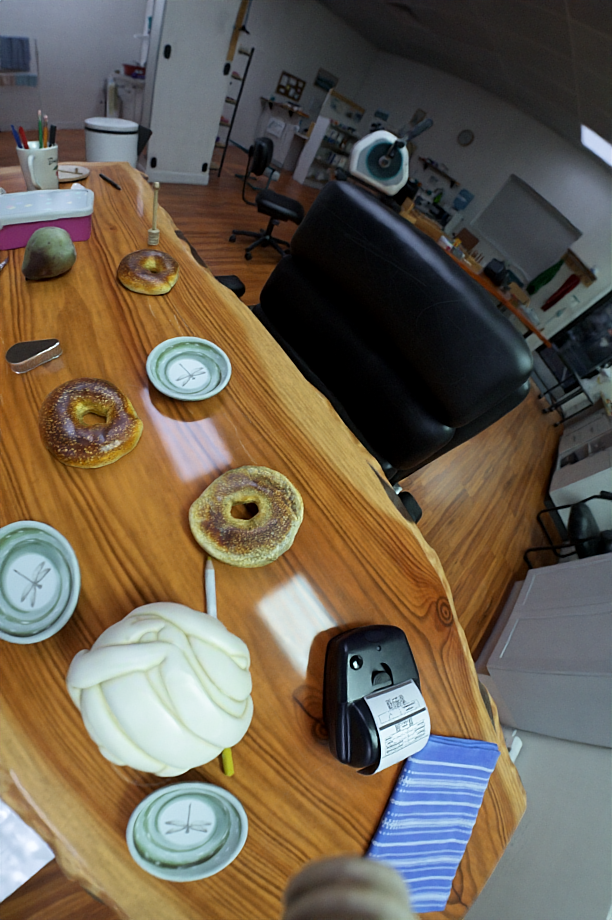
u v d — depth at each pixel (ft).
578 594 3.204
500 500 5.911
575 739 2.268
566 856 1.104
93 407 0.770
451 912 0.414
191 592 0.735
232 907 0.332
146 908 0.268
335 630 0.844
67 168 1.297
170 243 1.333
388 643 0.772
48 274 0.869
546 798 1.869
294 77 9.281
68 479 0.708
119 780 0.438
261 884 0.392
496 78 5.534
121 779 0.441
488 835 0.626
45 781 0.360
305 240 1.345
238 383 1.092
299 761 0.620
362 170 4.065
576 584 3.404
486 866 0.546
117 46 4.801
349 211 1.142
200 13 2.509
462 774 0.708
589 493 5.749
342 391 1.649
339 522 1.015
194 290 1.227
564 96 3.950
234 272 5.472
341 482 1.091
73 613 0.582
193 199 6.596
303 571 0.889
